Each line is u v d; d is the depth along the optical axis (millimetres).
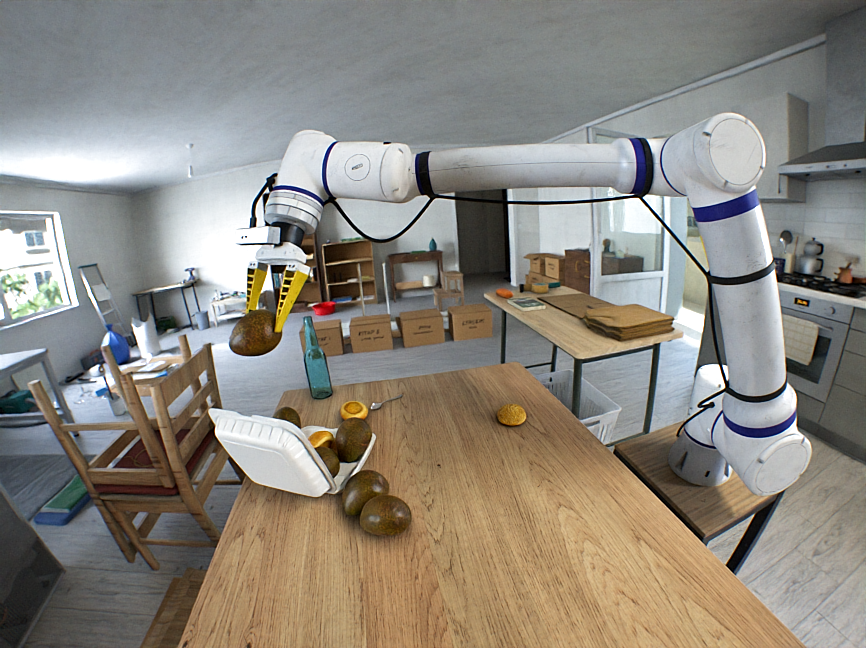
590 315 1422
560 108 3435
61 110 1514
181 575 972
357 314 5048
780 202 1764
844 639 501
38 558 739
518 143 5422
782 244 1814
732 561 709
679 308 3689
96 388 2710
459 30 1796
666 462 802
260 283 547
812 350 1304
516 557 443
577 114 3612
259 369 3178
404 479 647
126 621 737
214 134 3053
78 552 950
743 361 462
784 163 1410
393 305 5439
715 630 259
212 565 409
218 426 476
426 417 875
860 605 556
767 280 396
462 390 1007
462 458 703
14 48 879
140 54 1311
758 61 1572
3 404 1942
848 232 1327
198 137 2995
